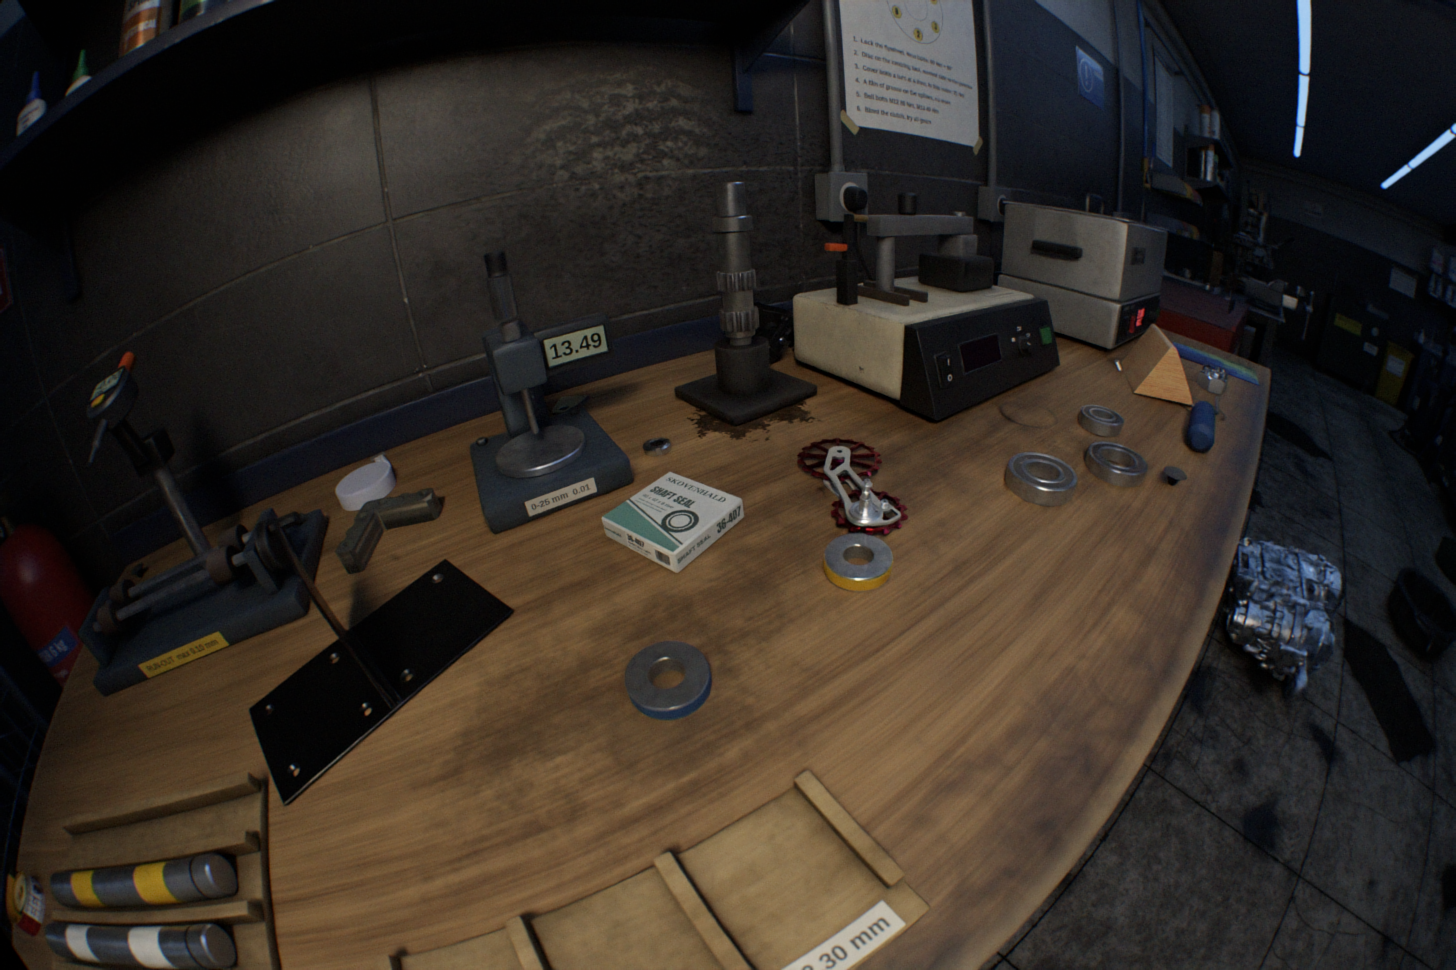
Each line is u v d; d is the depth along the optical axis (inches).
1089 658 8.92
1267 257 73.16
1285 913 12.69
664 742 8.40
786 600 11.56
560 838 6.57
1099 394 21.13
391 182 16.32
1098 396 20.92
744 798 7.35
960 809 6.70
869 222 20.14
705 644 10.52
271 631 10.05
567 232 22.32
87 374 8.52
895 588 11.61
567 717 8.84
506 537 14.19
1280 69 46.25
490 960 4.22
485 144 18.04
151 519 12.57
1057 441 17.29
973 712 8.38
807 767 7.82
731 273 19.00
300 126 12.34
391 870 5.36
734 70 22.33
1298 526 54.95
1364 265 100.69
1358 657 30.20
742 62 22.11
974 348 19.49
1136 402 20.22
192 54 4.96
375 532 13.95
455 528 14.67
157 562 12.26
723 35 21.23
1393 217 74.69
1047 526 13.02
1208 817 25.19
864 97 27.68
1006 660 9.32
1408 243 71.63
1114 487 14.34
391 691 8.78
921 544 12.93
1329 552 47.52
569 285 23.59
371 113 14.18
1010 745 7.59
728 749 8.24
